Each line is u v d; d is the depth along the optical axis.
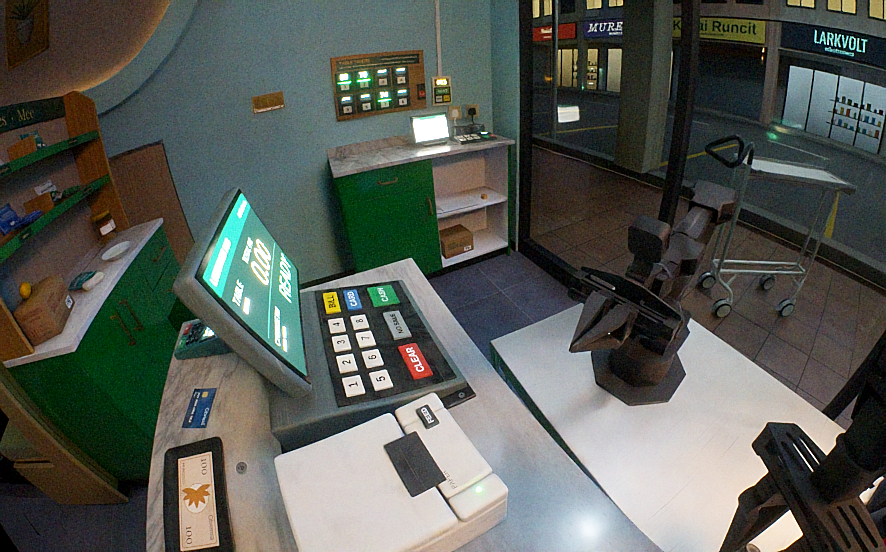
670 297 0.564
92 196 0.841
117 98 0.880
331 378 0.380
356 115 1.733
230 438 0.311
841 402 0.623
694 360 0.604
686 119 1.087
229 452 0.290
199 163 1.324
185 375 0.388
